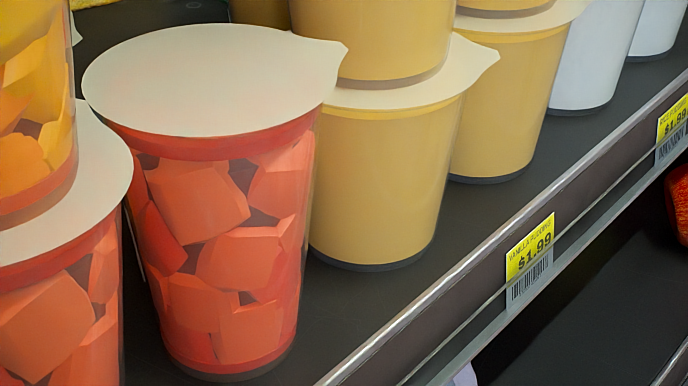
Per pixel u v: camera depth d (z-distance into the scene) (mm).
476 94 417
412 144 353
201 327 322
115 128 283
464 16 406
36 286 232
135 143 279
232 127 269
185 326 324
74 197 239
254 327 325
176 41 319
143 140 276
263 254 306
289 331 346
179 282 312
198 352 331
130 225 324
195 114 276
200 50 314
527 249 421
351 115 344
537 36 404
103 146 260
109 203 236
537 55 409
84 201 237
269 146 280
